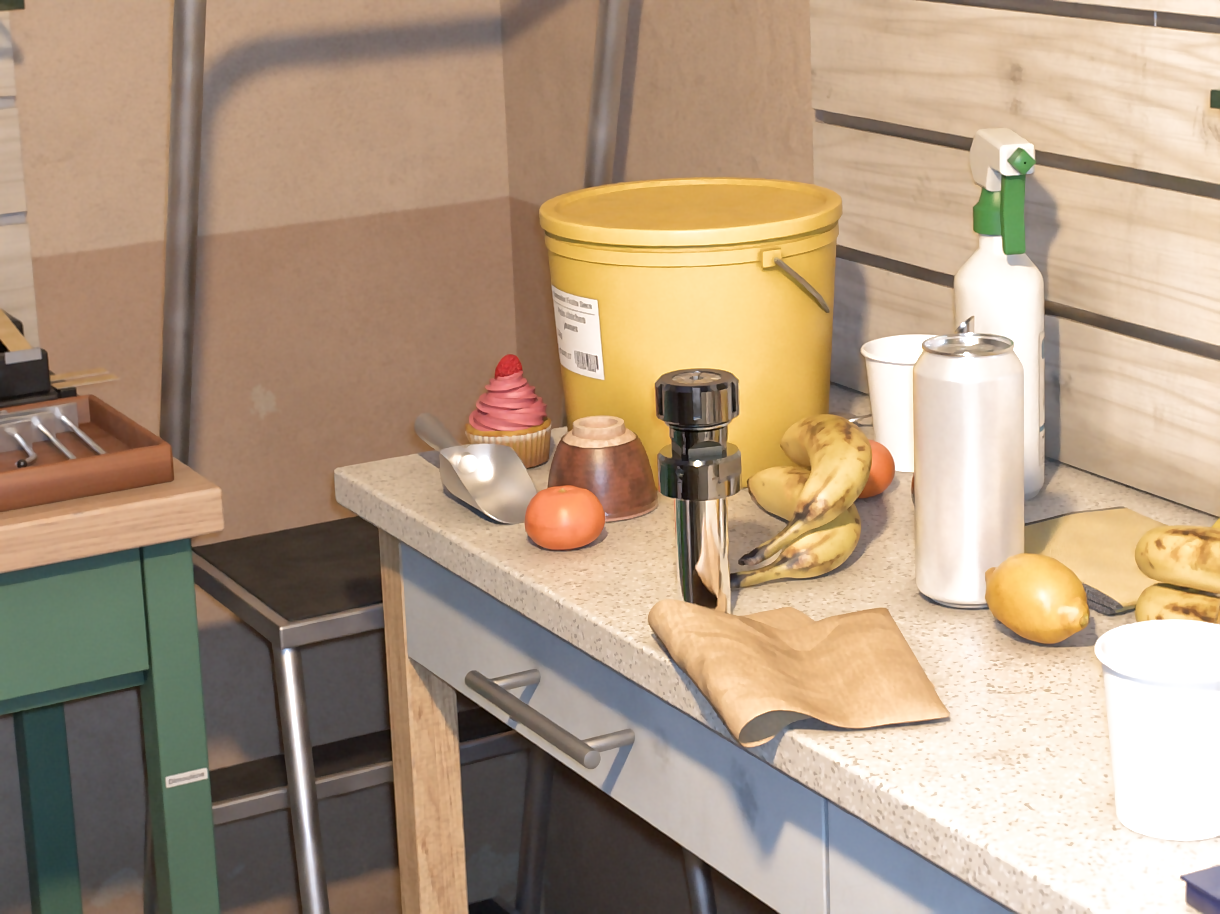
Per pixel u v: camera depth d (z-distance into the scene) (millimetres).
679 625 1441
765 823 1430
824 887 1383
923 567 1523
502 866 2727
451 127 2543
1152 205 1686
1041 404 1726
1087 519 1644
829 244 1797
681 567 1505
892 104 1934
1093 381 1767
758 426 1775
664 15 2260
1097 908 1128
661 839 2496
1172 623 1235
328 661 2578
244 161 2441
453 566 1705
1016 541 1513
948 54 1863
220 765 2538
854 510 1623
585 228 1751
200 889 2024
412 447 2584
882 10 1929
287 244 2477
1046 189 1783
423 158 2534
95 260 2384
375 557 2187
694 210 1818
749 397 1766
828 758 1311
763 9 2113
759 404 1771
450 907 1926
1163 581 1440
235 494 2495
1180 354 1682
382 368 2551
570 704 1633
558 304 1810
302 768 2045
